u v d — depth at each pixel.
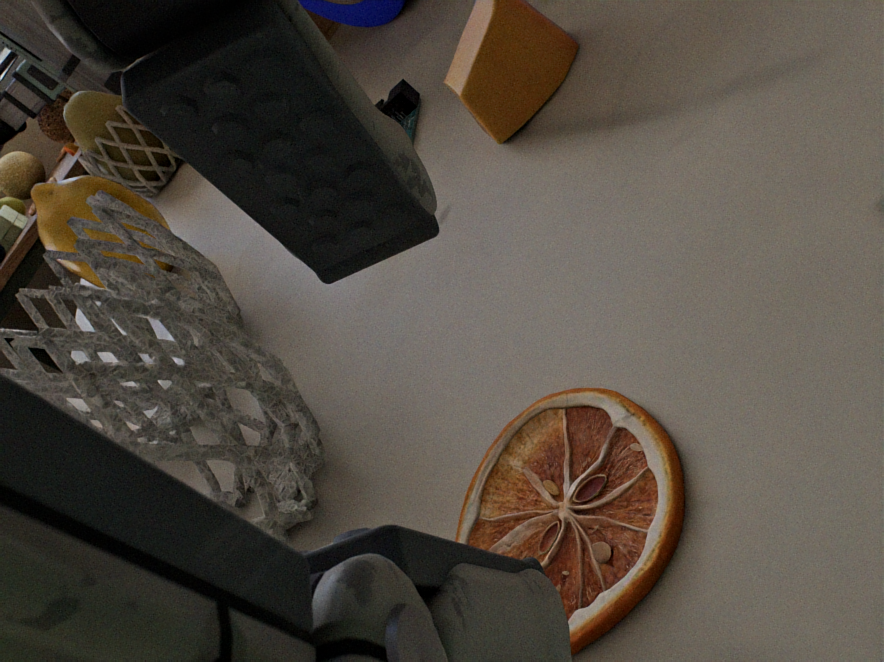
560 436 0.159
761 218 0.151
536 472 0.159
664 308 0.158
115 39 0.065
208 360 0.251
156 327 0.451
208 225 0.485
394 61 0.374
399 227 0.092
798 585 0.110
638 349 0.157
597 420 0.154
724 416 0.134
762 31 0.180
